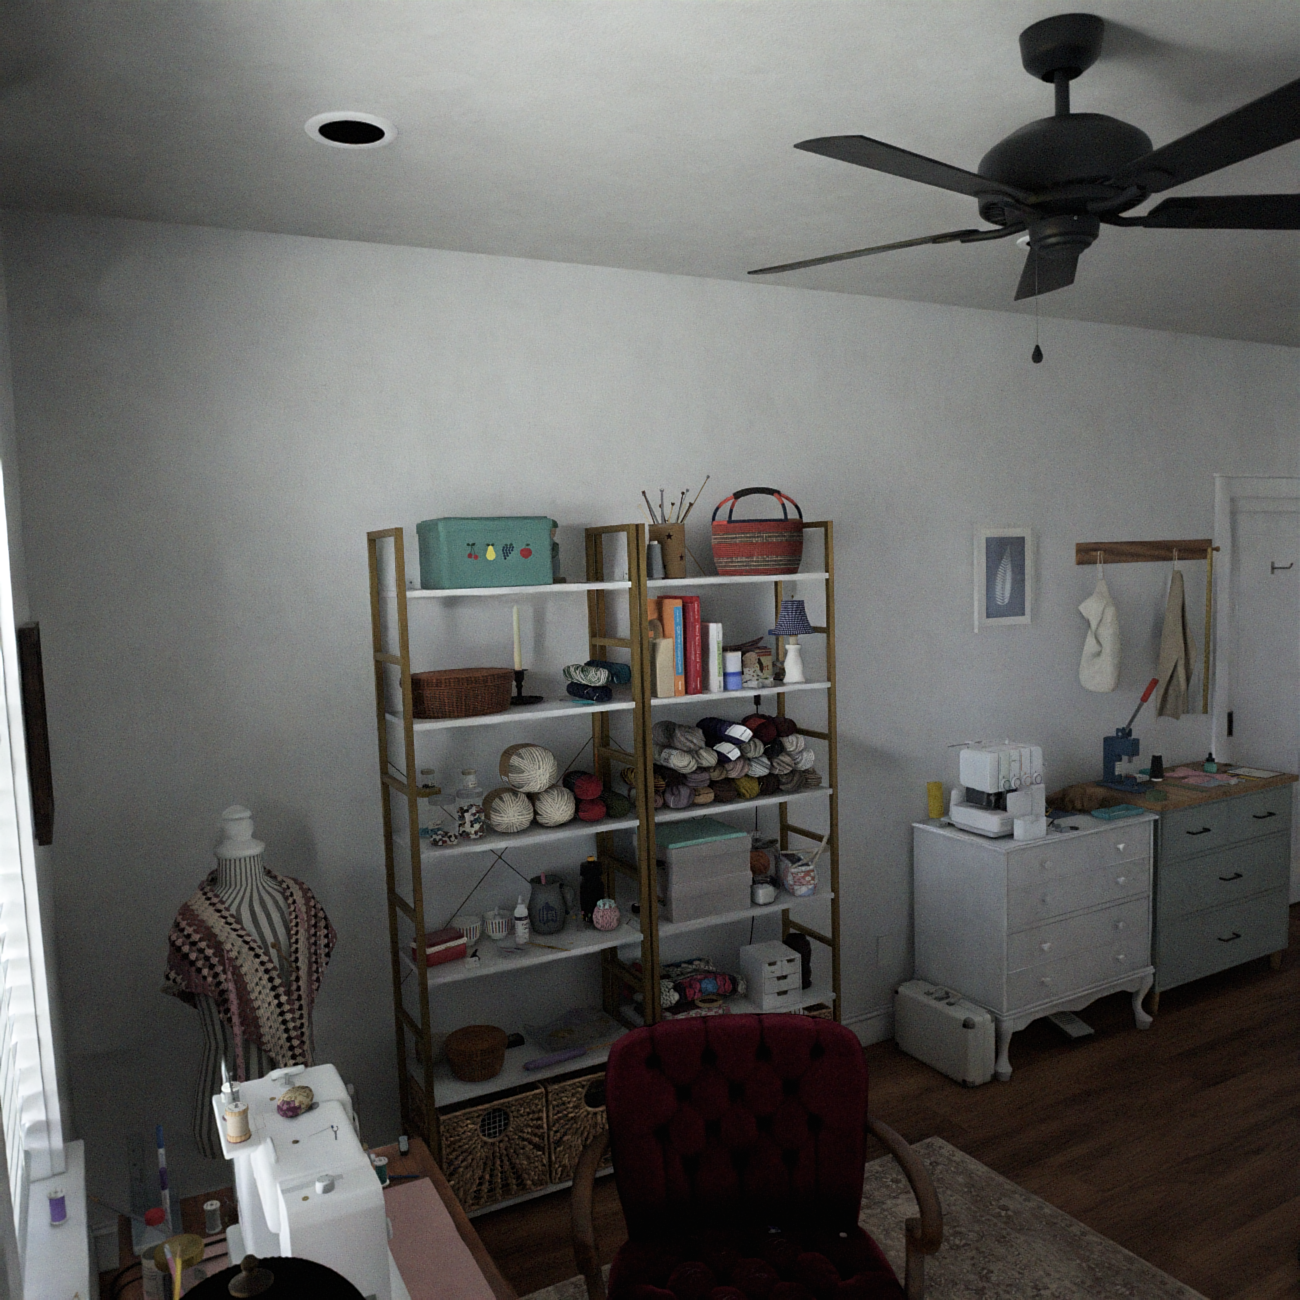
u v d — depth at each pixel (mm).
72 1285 1382
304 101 2067
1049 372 4277
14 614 1615
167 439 2785
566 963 3426
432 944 2944
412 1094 3119
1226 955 4344
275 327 2893
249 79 1961
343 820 3064
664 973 3571
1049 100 2173
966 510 4110
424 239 2989
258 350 2877
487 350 3178
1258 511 5019
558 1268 2795
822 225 2984
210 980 2393
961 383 4059
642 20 1802
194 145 2256
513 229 2930
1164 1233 2835
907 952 4108
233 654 2896
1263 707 5132
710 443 3557
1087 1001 3897
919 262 3398
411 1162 1955
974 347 4080
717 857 3289
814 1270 2076
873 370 3858
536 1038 3247
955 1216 2947
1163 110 2232
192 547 2830
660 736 3351
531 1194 3029
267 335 2885
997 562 4184
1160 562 4667
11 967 1598
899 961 4092
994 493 4174
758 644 3696
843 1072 2254
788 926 3721
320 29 1788
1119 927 3919
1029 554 4264
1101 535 4477
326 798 3037
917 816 4088
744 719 3553
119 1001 2811
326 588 3002
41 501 2657
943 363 4011
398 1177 1901
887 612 3956
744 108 2178
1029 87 2108
